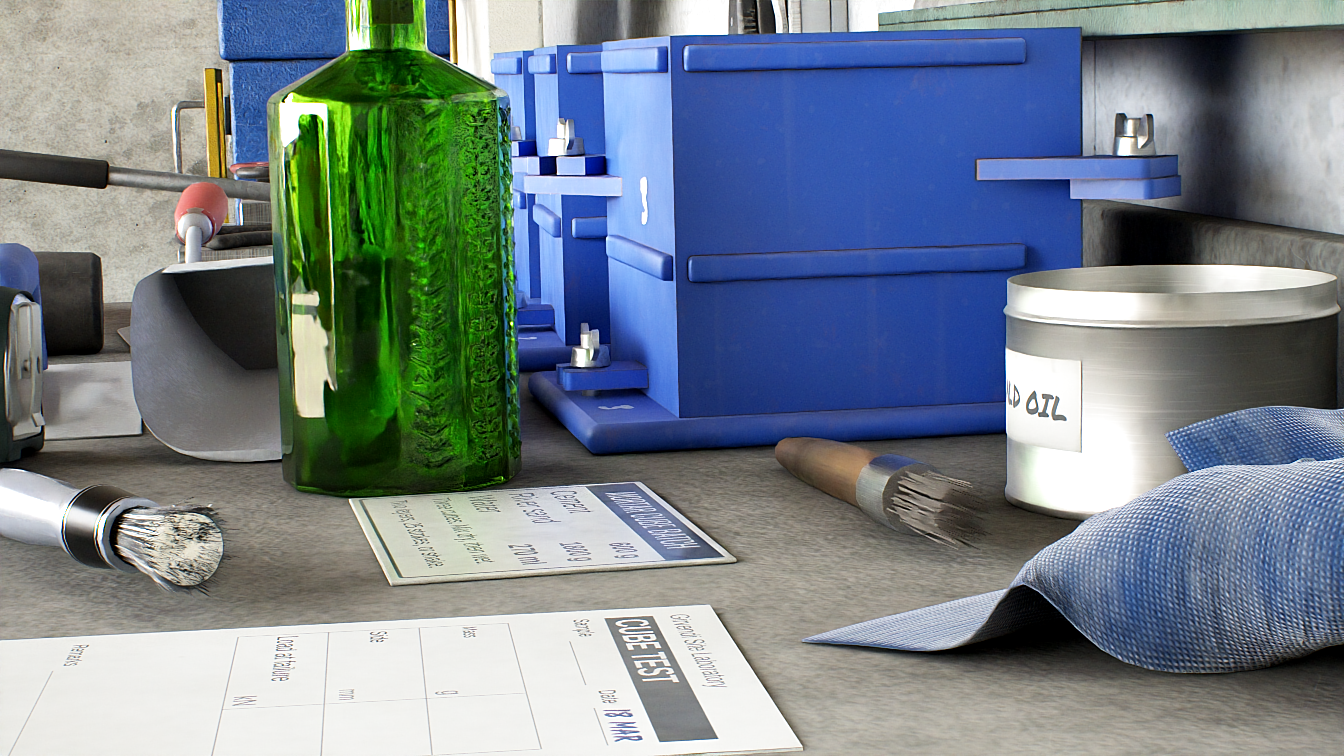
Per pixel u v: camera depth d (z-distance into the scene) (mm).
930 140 982
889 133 979
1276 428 766
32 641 663
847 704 581
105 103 3890
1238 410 786
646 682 603
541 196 1374
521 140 1414
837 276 978
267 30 2841
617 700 587
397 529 809
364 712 581
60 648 654
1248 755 531
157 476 939
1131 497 793
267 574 749
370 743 554
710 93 964
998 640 641
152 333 1063
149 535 694
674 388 983
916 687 595
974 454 945
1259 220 1045
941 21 1237
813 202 976
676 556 754
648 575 734
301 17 2846
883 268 979
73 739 563
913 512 754
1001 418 991
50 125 3880
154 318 1083
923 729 558
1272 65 1025
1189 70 1118
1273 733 548
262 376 1146
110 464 971
